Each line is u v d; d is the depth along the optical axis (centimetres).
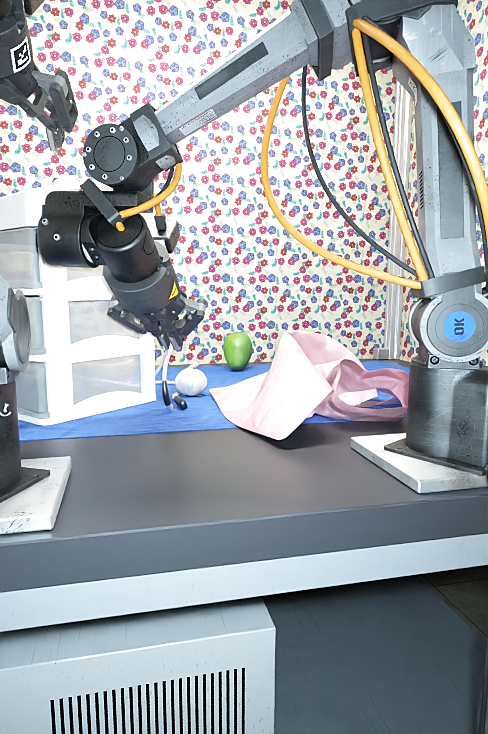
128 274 51.3
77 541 33.5
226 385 88.0
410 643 94.7
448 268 41.5
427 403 44.8
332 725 76.8
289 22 42.8
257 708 64.0
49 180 102.9
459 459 43.7
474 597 146.8
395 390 65.0
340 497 39.8
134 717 60.3
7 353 35.2
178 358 114.4
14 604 34.2
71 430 59.1
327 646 93.9
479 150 93.8
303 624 100.2
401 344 122.7
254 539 36.4
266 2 107.0
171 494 40.4
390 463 44.6
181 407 69.4
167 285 54.4
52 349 60.6
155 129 46.2
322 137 114.1
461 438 43.4
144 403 73.6
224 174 110.5
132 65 103.1
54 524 35.2
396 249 119.1
